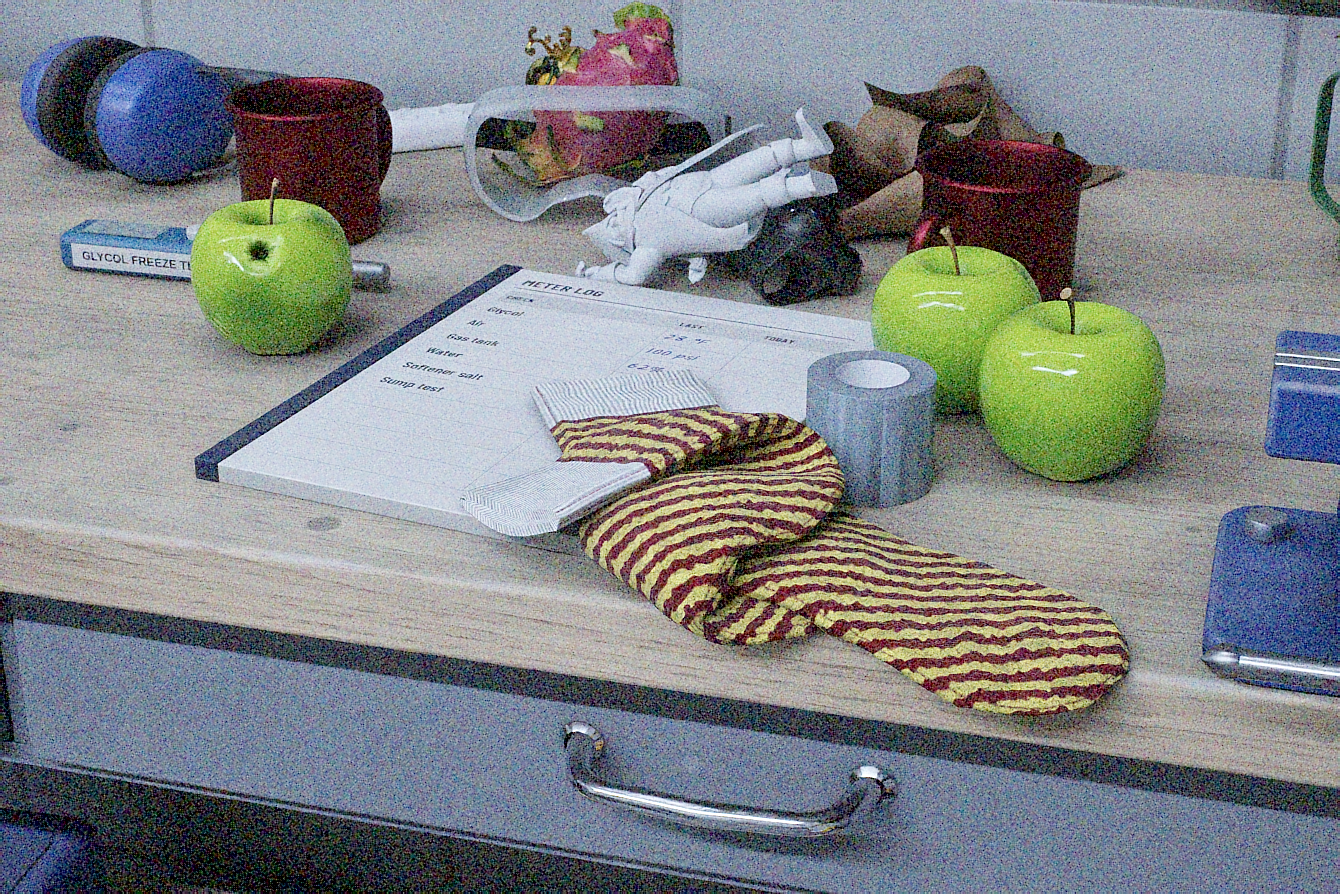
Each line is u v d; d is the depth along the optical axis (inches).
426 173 53.59
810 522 32.93
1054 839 34.90
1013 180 44.89
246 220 41.97
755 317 43.16
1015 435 36.03
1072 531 35.04
